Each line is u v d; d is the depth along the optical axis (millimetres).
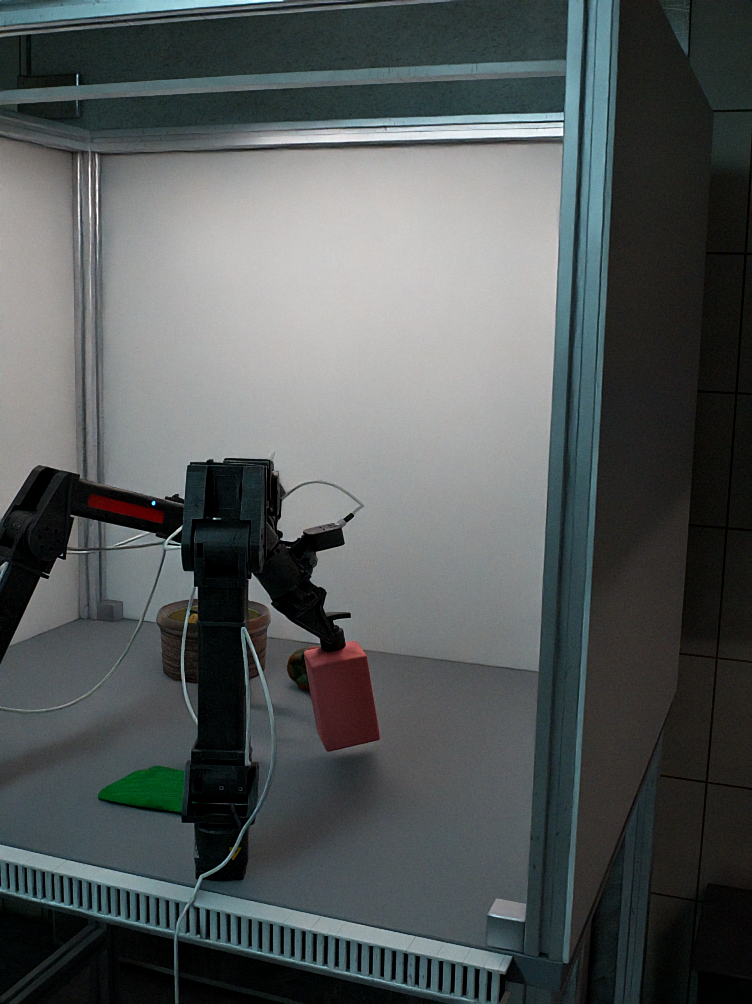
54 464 2244
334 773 1604
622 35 1009
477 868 1336
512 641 2091
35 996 2214
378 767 1629
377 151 2043
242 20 2240
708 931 2075
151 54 2320
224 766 1286
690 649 2214
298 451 2182
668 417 1552
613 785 1334
